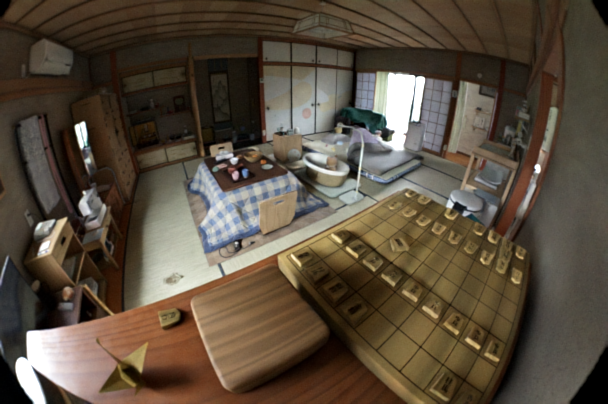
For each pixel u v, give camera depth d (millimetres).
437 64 3425
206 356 174
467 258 259
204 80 3829
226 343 145
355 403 132
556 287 132
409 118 5360
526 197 523
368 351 164
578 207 143
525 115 1118
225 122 4490
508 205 1158
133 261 1507
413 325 183
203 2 1588
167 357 161
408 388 121
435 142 4123
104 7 856
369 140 3826
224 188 1912
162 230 1940
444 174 3240
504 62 2227
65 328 127
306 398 141
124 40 1915
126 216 2104
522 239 463
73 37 988
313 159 3170
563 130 287
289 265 273
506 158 1388
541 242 282
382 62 4521
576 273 90
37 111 764
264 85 4121
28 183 632
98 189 1813
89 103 1623
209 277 1479
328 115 5436
